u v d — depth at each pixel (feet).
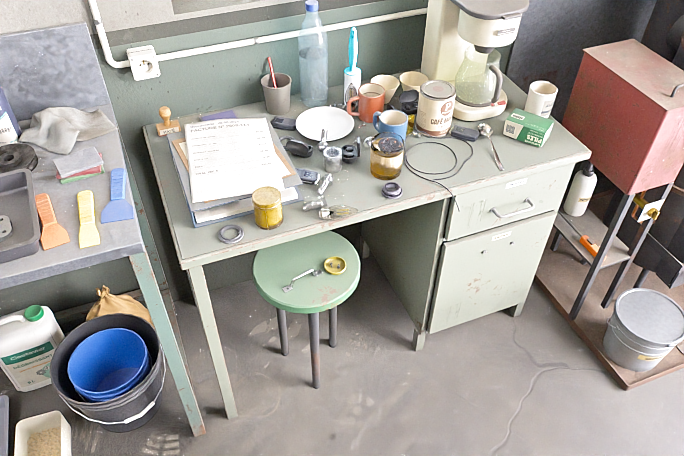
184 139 4.904
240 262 7.059
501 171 4.931
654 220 6.272
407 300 6.468
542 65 6.702
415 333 6.444
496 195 5.115
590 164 6.283
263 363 6.489
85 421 5.996
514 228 5.562
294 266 5.368
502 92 5.571
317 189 4.754
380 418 6.041
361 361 6.516
